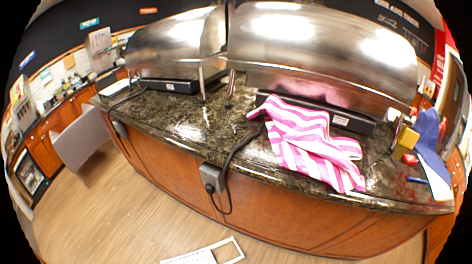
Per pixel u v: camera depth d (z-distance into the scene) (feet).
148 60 1.856
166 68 1.987
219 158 1.134
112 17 5.425
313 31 0.965
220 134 1.320
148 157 2.654
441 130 0.672
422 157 0.815
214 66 2.013
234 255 2.650
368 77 0.880
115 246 2.343
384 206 0.653
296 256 2.499
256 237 2.711
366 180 0.835
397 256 1.385
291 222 1.703
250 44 1.219
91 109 3.582
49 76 2.974
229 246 2.827
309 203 1.304
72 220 2.371
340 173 0.863
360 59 0.857
